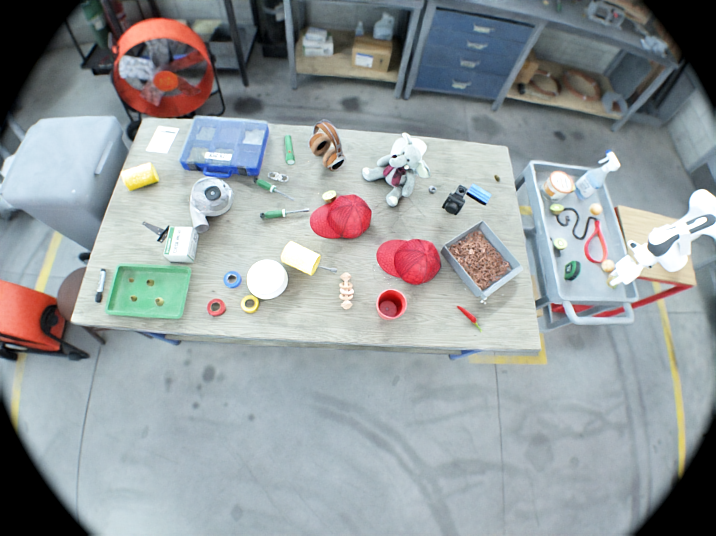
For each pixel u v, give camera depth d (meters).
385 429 1.828
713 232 0.962
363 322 1.236
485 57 2.373
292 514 1.623
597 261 1.431
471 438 1.847
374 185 1.470
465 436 1.848
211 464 1.674
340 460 1.747
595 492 1.769
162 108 2.370
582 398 1.983
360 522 1.637
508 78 2.533
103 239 1.259
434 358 2.002
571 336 2.133
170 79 2.101
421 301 1.288
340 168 1.488
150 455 1.653
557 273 1.409
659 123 3.045
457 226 1.430
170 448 1.680
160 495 1.583
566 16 2.066
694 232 1.003
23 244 2.007
